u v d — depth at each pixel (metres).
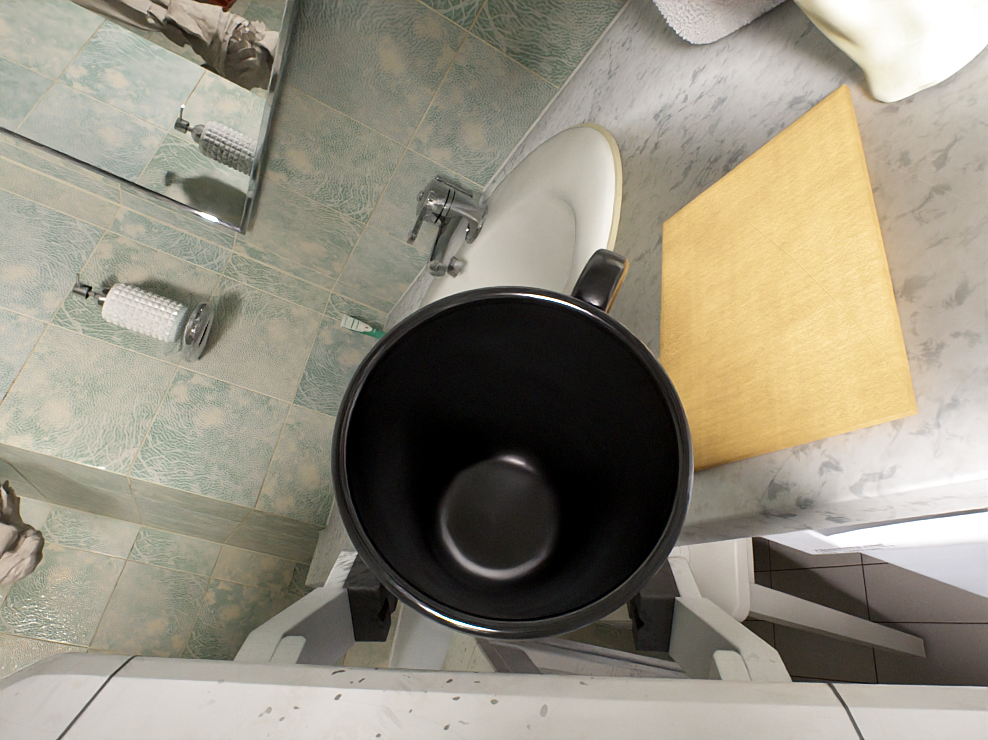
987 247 0.195
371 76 0.731
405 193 0.909
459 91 0.730
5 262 0.934
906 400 0.198
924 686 0.102
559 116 0.670
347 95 0.763
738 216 0.313
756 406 0.256
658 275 0.370
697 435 0.282
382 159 0.854
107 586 1.385
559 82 0.697
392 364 0.143
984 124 0.211
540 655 0.522
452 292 0.846
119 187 1.010
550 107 0.715
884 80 0.245
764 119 0.329
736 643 0.120
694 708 0.098
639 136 0.465
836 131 0.270
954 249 0.205
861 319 0.224
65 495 1.225
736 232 0.310
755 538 1.268
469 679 0.106
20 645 1.272
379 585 0.143
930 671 0.896
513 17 0.636
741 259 0.299
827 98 0.283
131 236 1.045
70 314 0.954
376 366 0.134
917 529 0.328
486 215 0.759
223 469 0.984
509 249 0.748
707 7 0.353
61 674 0.108
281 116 0.812
